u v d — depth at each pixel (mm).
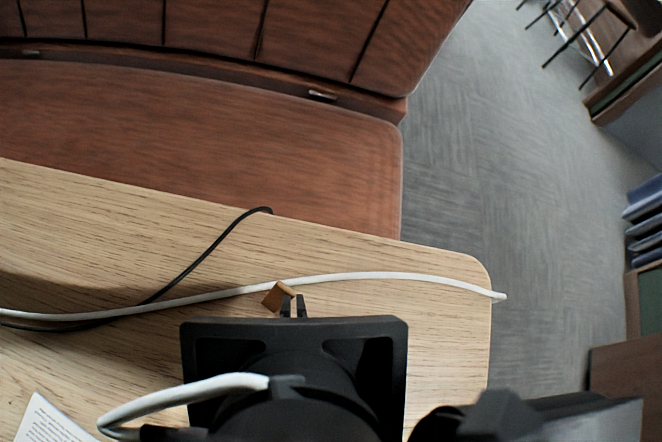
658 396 804
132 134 641
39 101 607
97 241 314
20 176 307
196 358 154
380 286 372
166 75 718
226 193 653
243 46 691
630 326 1413
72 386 260
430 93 1539
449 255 405
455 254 408
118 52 698
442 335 370
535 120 1719
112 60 717
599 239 1573
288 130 729
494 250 1340
